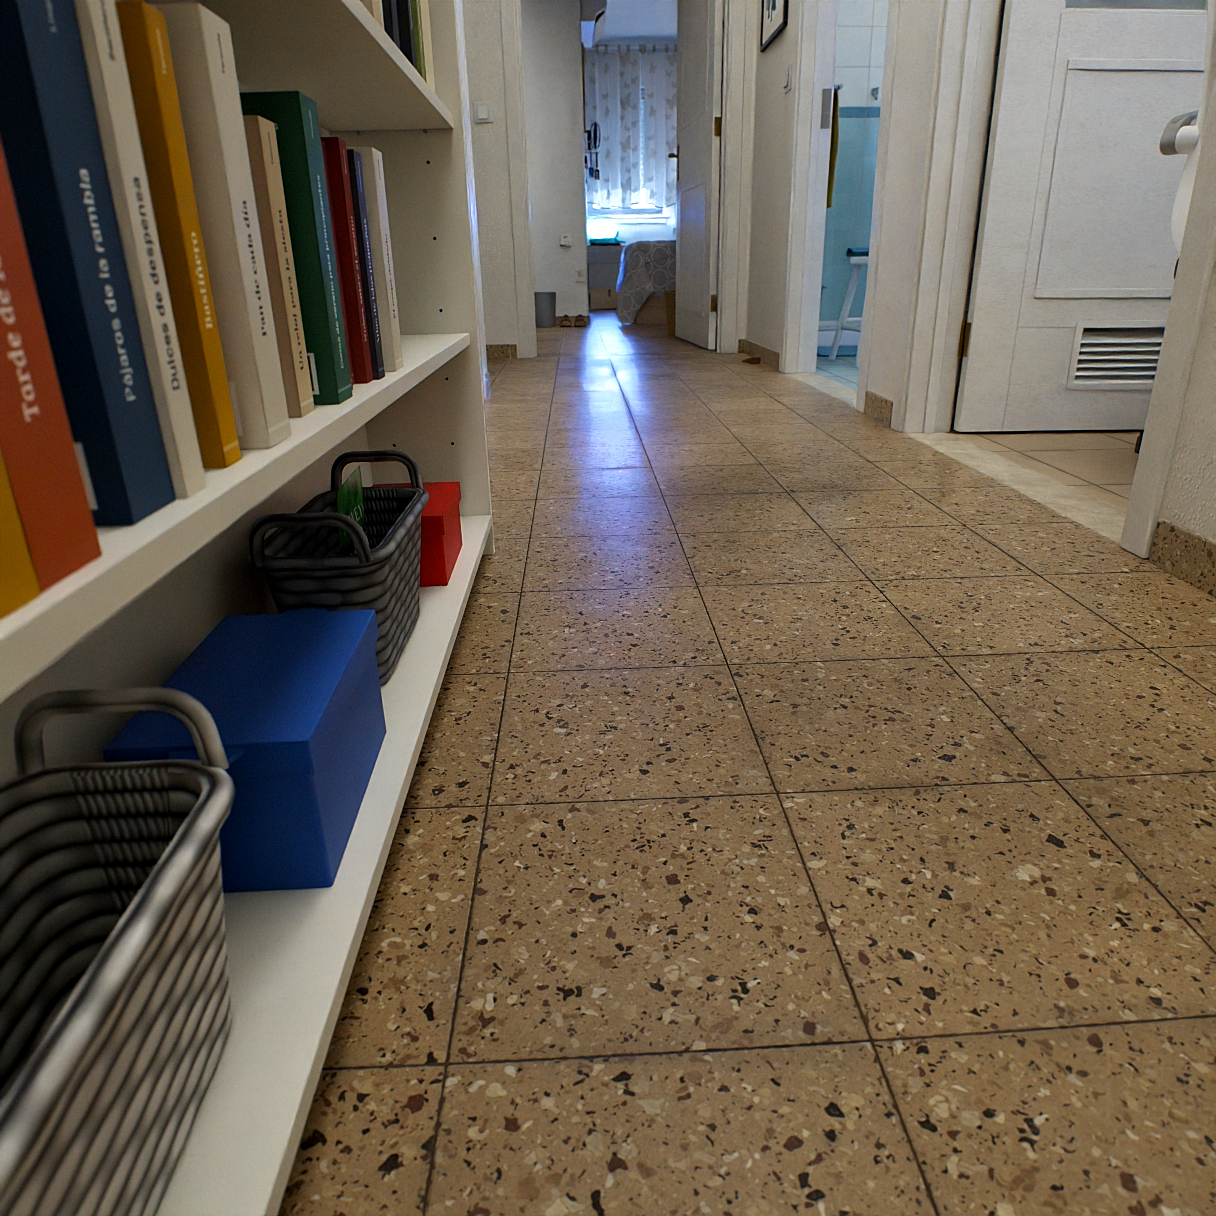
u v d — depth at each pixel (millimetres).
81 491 265
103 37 287
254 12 581
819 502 1580
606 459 1960
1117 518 1453
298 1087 391
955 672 920
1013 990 516
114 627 558
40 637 231
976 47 1861
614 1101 453
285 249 509
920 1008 506
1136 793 705
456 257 1159
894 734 802
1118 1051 473
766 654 972
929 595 1133
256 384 426
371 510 905
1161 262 2008
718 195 4066
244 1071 399
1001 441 2084
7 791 381
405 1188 410
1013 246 1992
